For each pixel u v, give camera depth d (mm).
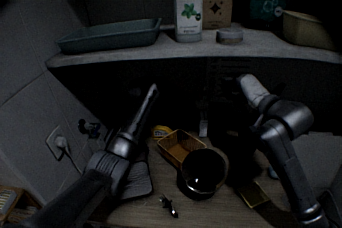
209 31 578
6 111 412
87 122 799
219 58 798
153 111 1046
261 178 689
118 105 1052
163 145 878
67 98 654
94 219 637
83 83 754
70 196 327
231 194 656
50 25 532
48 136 559
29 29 453
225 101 939
